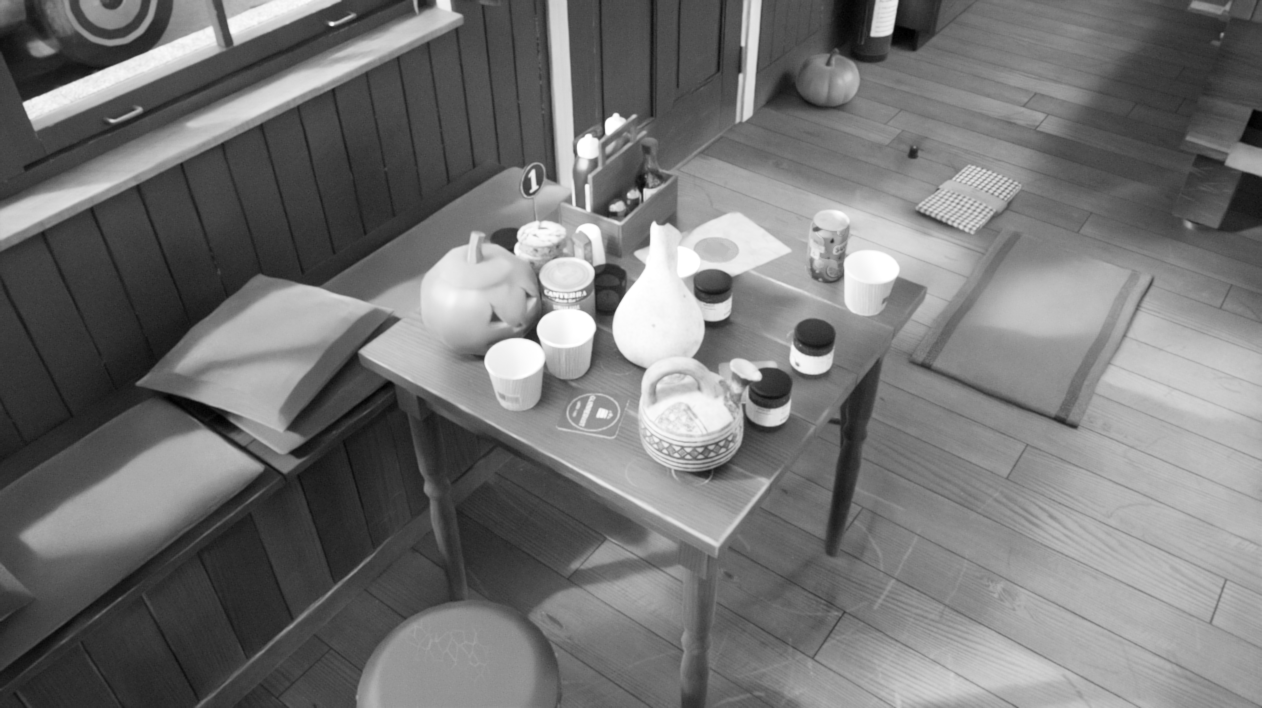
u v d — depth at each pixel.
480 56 2.486
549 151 2.868
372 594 2.197
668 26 3.114
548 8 2.603
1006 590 2.193
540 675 1.548
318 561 2.052
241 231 2.111
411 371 1.643
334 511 2.031
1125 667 2.052
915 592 2.190
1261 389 2.655
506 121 2.663
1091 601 2.170
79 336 1.902
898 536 2.304
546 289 1.633
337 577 2.125
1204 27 4.322
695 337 1.594
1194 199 3.129
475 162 2.627
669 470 1.479
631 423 1.551
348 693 2.021
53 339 1.862
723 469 1.480
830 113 3.781
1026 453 2.492
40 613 1.564
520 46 2.592
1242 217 3.251
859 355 1.664
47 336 1.850
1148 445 2.509
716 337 1.701
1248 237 3.168
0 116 1.731
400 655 1.573
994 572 2.228
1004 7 4.491
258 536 1.887
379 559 2.208
